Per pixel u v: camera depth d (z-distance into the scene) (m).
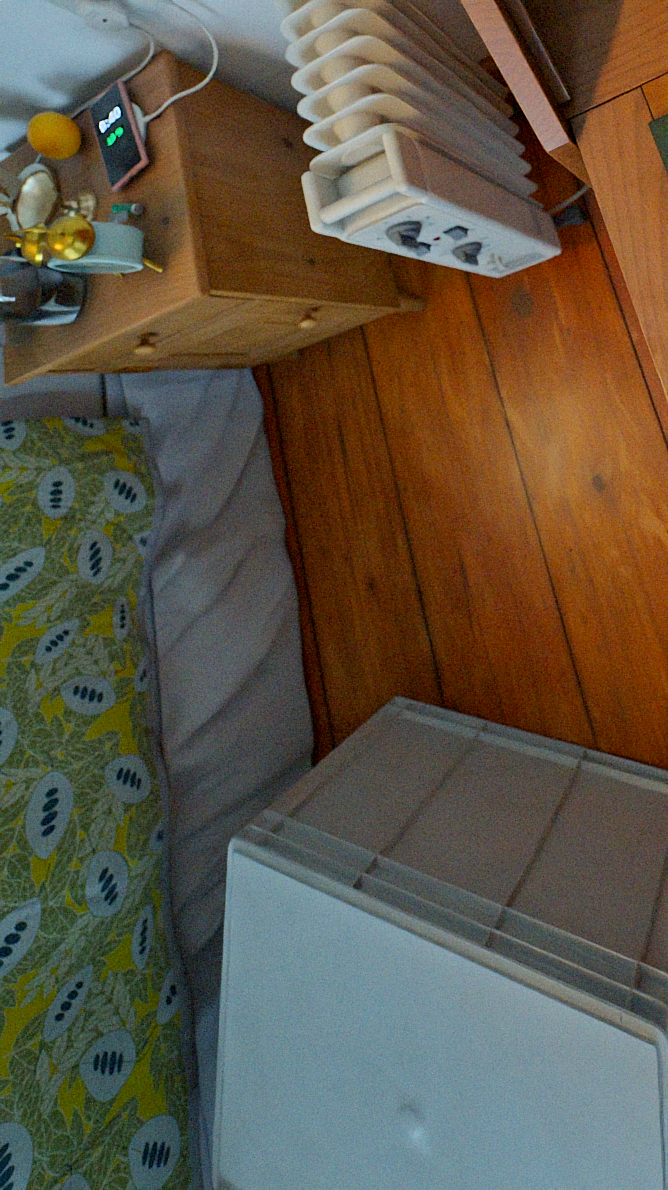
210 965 1.022
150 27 0.901
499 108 1.191
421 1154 0.727
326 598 1.373
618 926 0.772
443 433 1.309
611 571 1.128
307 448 1.452
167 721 1.094
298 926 0.833
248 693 1.229
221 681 1.171
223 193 0.917
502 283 1.300
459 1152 0.710
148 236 0.859
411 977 0.760
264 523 1.384
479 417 1.279
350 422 1.411
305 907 0.832
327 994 0.802
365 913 0.790
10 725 0.871
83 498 1.039
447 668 1.233
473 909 0.795
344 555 1.369
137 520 1.105
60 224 0.726
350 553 1.363
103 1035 0.834
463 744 1.127
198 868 1.053
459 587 1.246
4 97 0.954
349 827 0.931
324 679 1.347
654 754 1.058
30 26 0.841
